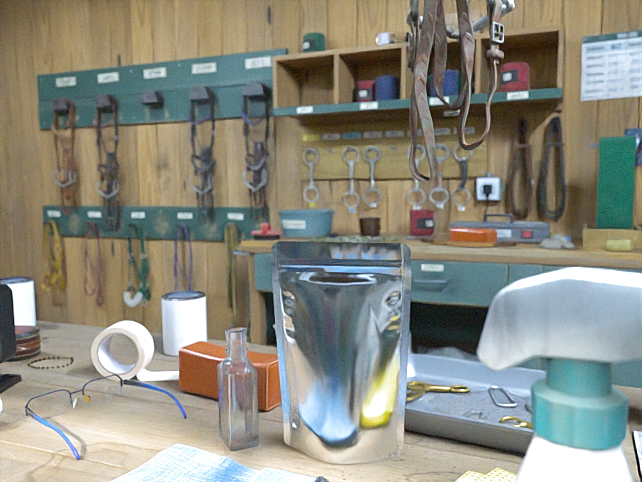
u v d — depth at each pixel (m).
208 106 2.906
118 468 0.618
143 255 3.187
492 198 2.386
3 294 0.851
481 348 0.246
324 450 0.622
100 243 3.297
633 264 1.805
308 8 2.670
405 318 0.613
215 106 2.890
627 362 1.842
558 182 2.329
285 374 0.653
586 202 2.297
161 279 3.155
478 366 0.838
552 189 2.341
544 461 0.233
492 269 1.975
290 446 0.662
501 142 2.399
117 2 3.086
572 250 1.898
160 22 2.993
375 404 0.616
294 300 0.635
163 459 0.622
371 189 2.597
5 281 1.245
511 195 2.356
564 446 0.228
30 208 3.482
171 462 0.618
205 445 0.668
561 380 0.230
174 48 2.976
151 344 0.910
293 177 2.785
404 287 0.610
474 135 2.419
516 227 2.120
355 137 2.622
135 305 3.116
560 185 2.327
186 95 2.950
